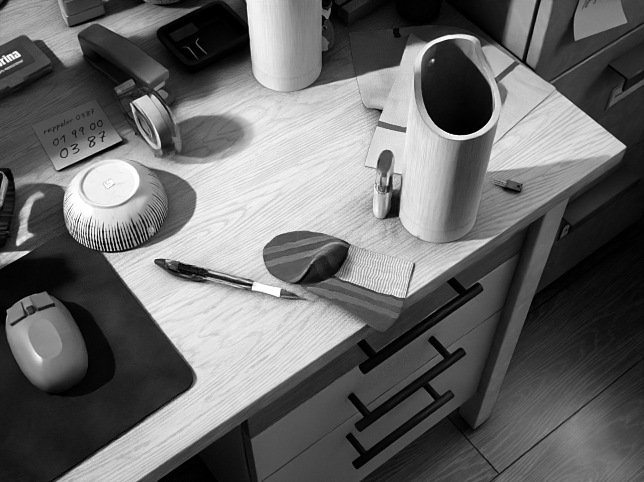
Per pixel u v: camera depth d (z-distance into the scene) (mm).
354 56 1073
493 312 1253
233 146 998
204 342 862
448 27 1095
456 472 1555
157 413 822
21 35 1076
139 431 812
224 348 859
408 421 1223
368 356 976
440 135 795
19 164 984
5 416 818
